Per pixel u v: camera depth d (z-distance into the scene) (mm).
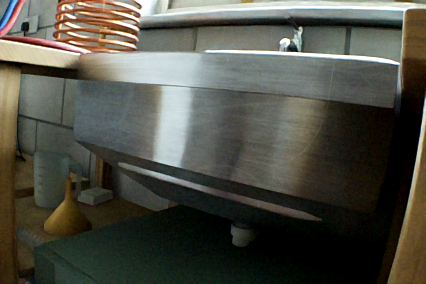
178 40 1013
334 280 530
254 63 377
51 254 508
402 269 175
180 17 951
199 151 424
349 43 743
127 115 493
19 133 1601
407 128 676
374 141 310
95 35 1236
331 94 331
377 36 703
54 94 1400
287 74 356
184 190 561
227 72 396
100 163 1117
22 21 1590
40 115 1472
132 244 597
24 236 617
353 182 322
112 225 673
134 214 926
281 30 832
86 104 548
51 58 516
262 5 949
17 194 977
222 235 698
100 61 524
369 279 722
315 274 550
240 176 393
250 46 882
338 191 331
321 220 398
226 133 402
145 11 1133
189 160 433
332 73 329
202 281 496
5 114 480
